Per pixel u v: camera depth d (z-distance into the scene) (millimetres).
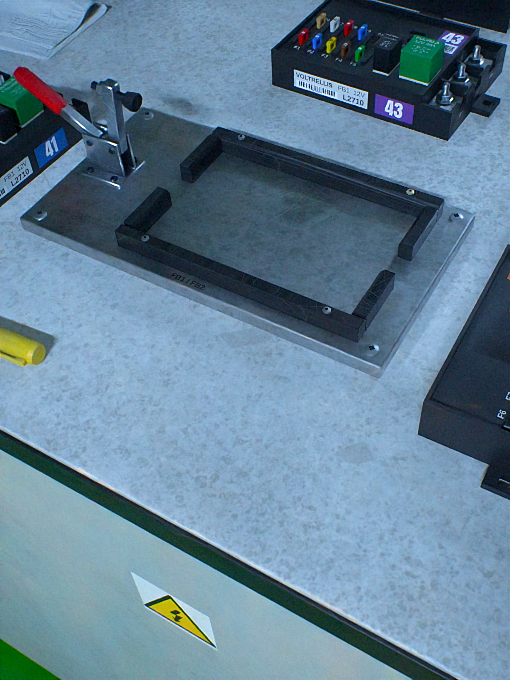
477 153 644
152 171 634
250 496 463
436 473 466
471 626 410
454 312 541
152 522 467
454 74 668
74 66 756
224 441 487
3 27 801
